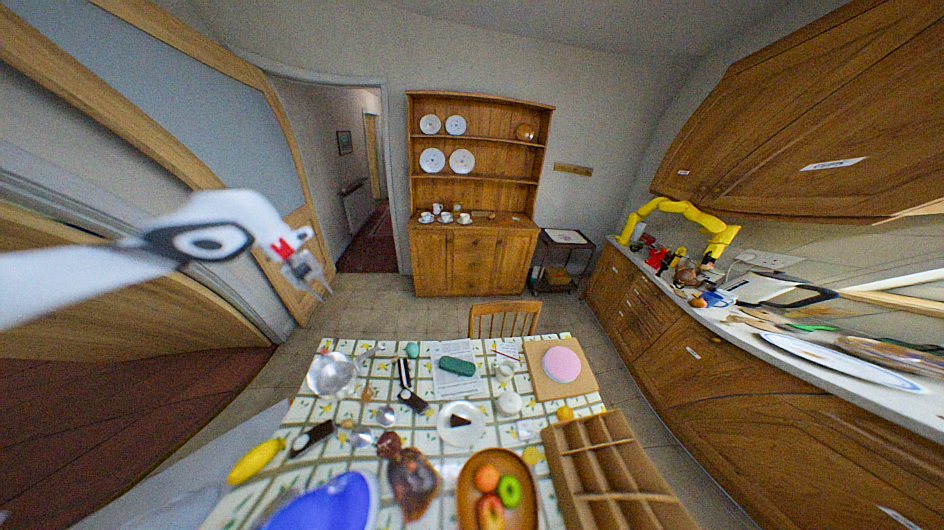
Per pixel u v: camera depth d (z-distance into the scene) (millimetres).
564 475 466
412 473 467
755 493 934
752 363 863
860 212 851
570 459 568
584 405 733
